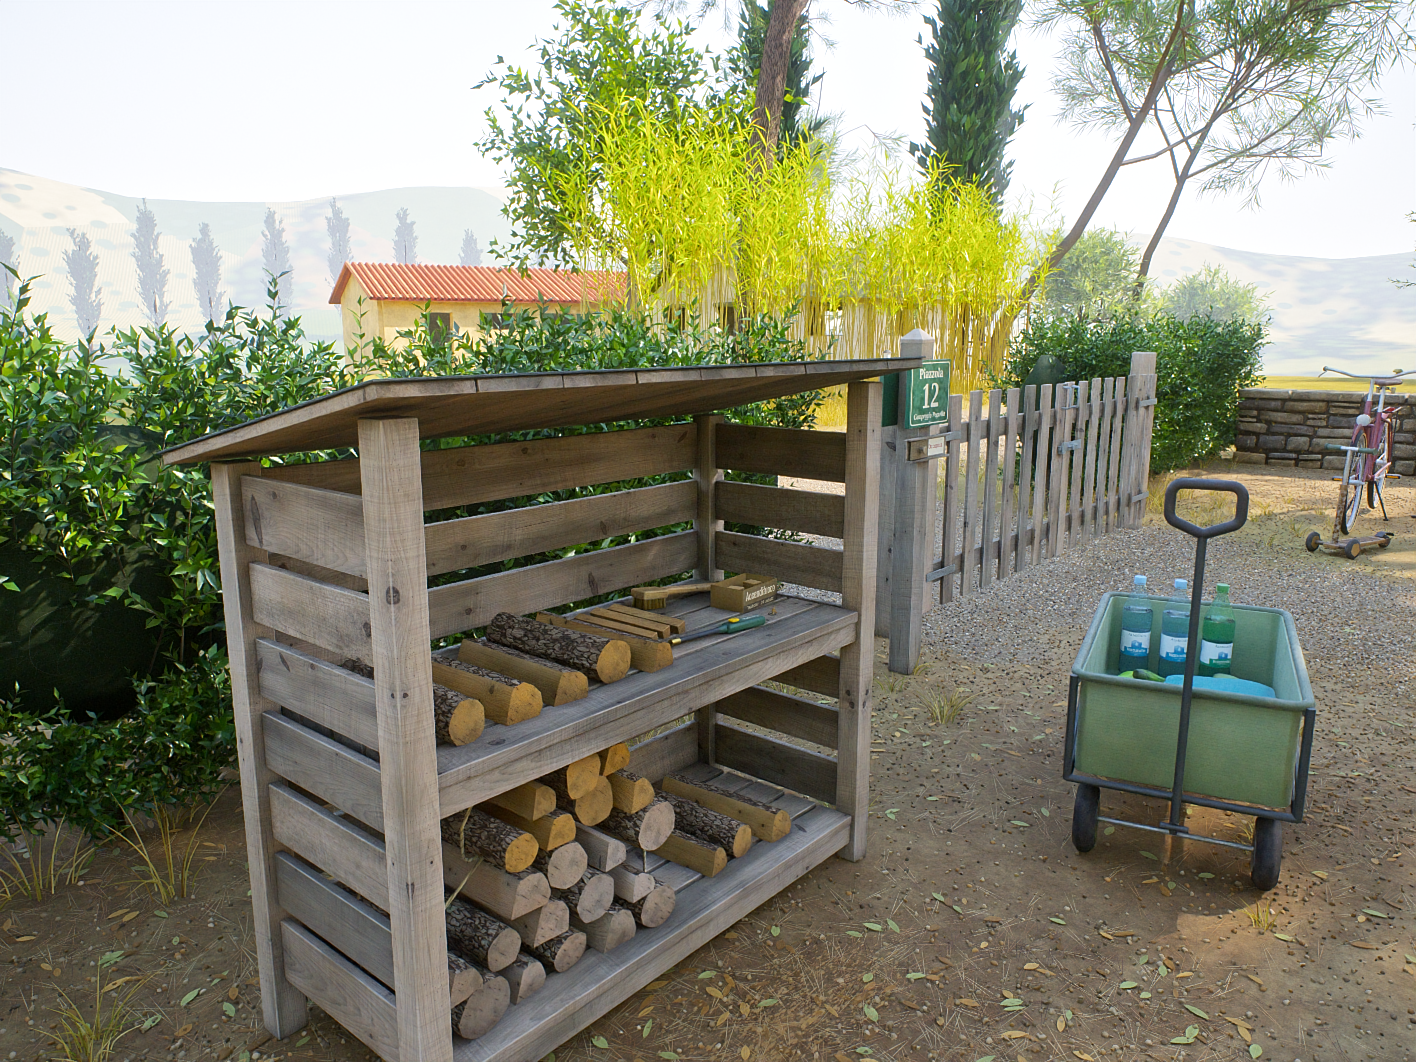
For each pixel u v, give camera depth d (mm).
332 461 1855
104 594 2415
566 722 1710
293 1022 1893
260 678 1746
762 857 2286
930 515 4305
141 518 2502
